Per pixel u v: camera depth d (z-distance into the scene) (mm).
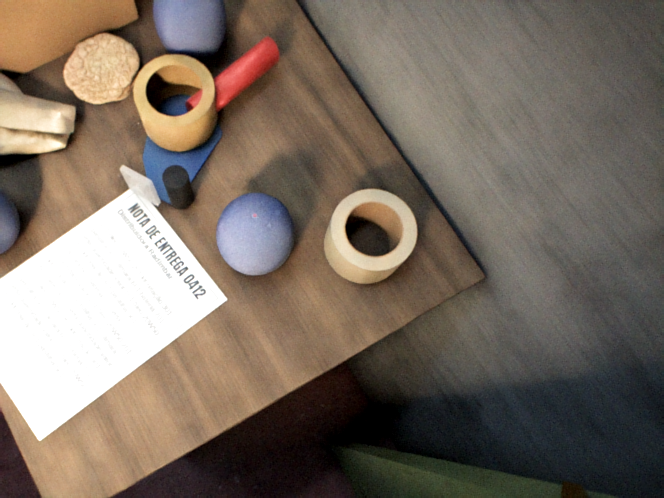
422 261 541
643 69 310
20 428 510
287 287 537
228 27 607
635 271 379
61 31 574
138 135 579
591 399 498
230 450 1340
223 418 509
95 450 505
